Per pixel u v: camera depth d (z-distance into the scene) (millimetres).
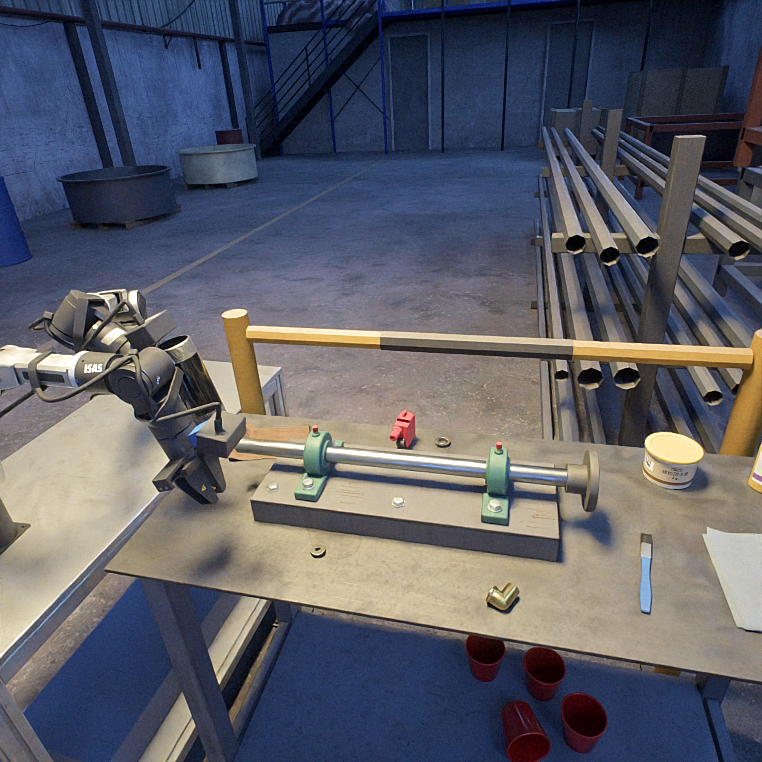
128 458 1223
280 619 1527
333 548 898
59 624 898
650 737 1206
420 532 886
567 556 857
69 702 1276
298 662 1410
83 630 1742
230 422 782
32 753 872
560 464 1061
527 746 1197
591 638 730
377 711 1288
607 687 1309
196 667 1036
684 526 900
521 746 1199
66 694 1294
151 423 741
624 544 872
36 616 855
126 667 1347
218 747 1158
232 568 872
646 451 1001
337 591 821
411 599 801
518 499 906
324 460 958
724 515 917
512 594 777
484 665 1284
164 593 930
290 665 1404
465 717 1265
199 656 1044
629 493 977
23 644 835
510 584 790
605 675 1336
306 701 1319
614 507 948
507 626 752
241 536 934
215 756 1182
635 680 1321
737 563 820
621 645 718
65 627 1756
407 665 1387
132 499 1096
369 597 808
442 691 1322
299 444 982
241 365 1281
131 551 917
